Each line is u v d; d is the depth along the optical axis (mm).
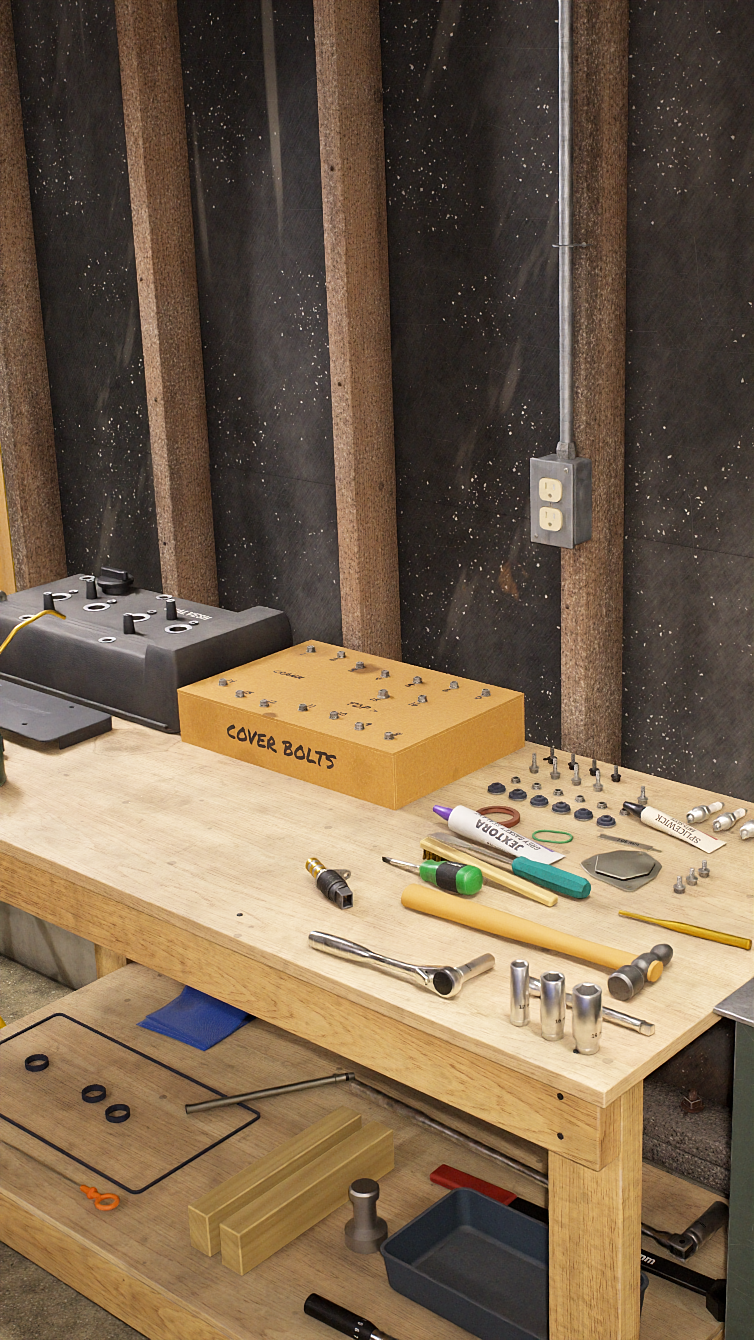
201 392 2819
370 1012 1819
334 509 2699
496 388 2424
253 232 2655
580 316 2189
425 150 2395
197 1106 2606
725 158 2096
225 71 2600
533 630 2500
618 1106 1663
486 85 2297
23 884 2204
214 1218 2290
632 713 2419
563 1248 1777
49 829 2195
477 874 1967
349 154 2392
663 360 2233
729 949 1839
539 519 2262
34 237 3005
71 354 3027
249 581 2875
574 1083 1620
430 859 2056
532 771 2306
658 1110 2499
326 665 2511
